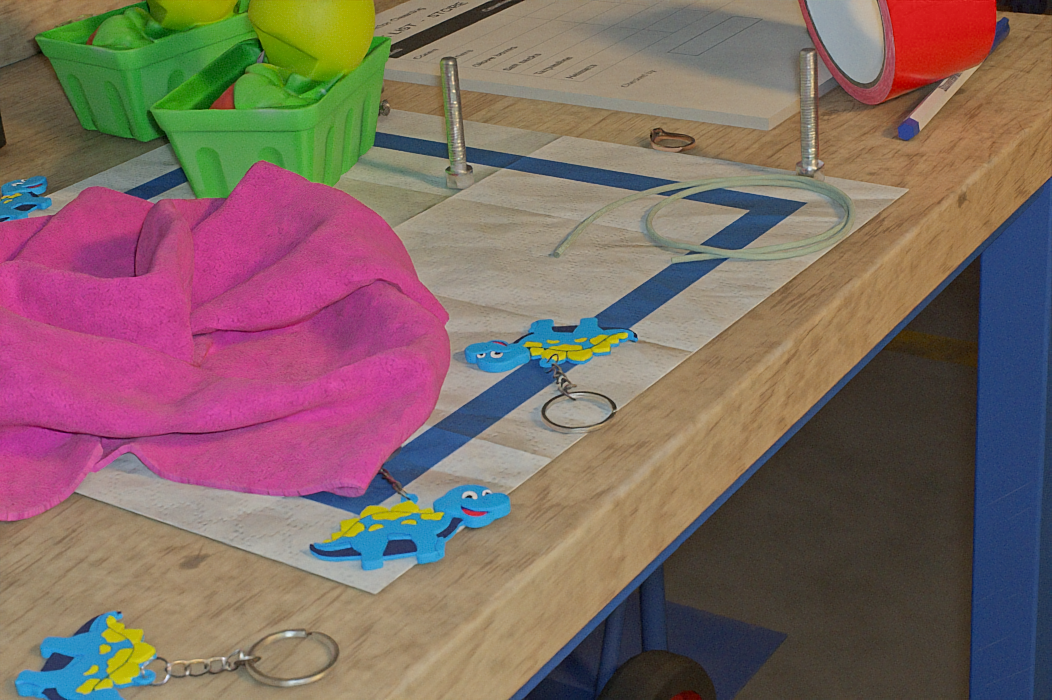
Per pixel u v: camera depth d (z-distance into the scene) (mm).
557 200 803
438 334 636
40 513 590
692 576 2188
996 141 832
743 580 2172
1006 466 1054
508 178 832
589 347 659
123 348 622
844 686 1973
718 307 690
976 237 809
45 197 846
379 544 548
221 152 799
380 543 549
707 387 635
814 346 682
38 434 621
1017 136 836
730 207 780
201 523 574
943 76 871
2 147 932
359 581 537
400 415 594
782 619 2094
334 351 670
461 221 789
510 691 540
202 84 842
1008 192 834
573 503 571
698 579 2181
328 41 798
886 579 2151
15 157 916
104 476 607
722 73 933
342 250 678
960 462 2382
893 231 747
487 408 630
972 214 799
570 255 746
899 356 2669
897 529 2248
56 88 1019
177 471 600
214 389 608
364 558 542
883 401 2548
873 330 727
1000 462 1055
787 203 779
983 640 1110
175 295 643
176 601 537
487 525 563
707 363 651
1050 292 999
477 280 730
